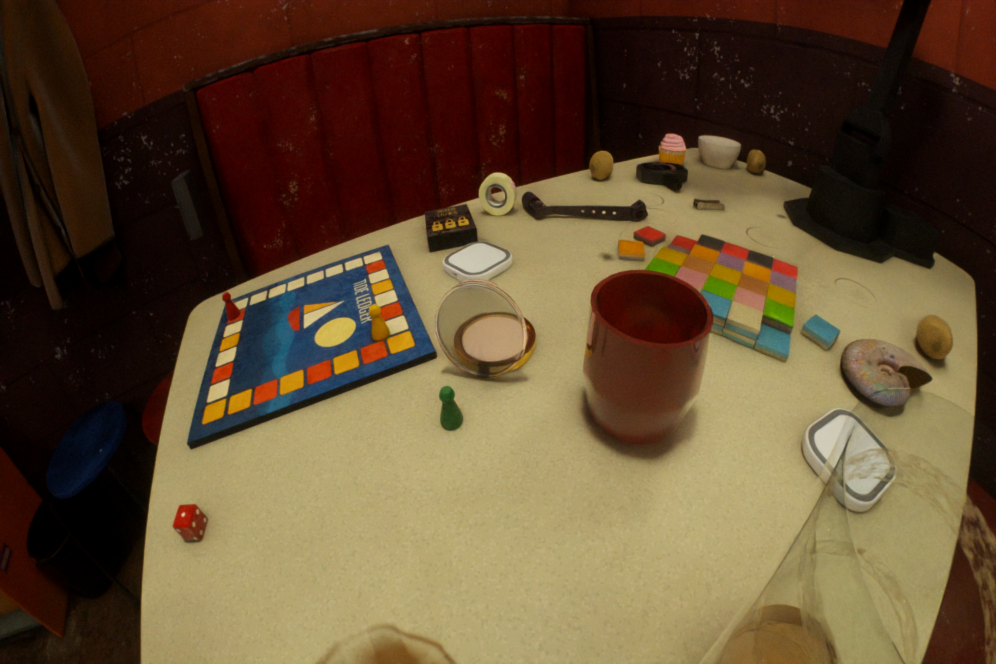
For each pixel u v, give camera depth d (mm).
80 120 508
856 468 86
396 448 269
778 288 351
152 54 594
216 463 261
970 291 345
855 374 256
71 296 679
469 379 318
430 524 224
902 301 344
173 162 737
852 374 258
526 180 1163
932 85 354
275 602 184
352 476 252
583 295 398
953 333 286
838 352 295
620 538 206
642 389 275
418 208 1020
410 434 279
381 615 182
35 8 306
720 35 719
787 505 200
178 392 329
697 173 710
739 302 337
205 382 326
